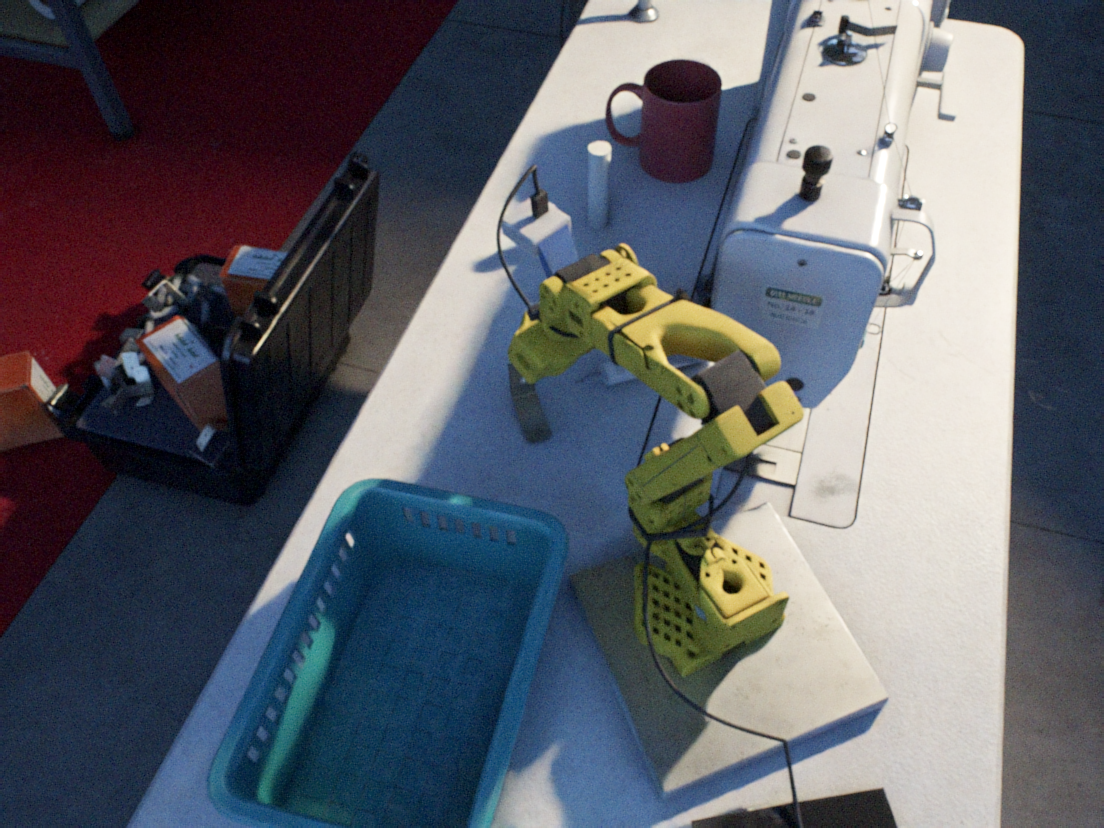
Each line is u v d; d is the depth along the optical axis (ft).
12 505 5.422
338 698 2.141
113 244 6.759
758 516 2.376
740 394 1.618
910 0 2.499
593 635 2.190
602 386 2.708
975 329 2.828
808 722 2.057
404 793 2.017
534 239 2.081
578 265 1.930
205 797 2.026
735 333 1.697
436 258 6.646
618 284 1.832
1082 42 8.226
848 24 2.362
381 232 6.817
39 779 4.489
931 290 2.929
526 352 2.121
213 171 7.252
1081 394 5.847
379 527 2.258
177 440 5.130
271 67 8.103
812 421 2.624
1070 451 5.587
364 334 6.212
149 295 5.481
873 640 2.229
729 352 1.695
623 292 1.870
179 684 4.768
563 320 2.005
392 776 2.035
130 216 6.942
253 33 8.433
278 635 1.934
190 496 5.454
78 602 5.051
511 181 3.269
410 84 7.938
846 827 1.948
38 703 4.715
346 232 4.733
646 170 3.275
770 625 2.040
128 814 4.388
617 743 2.087
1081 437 5.648
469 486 2.504
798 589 2.251
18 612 5.017
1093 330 6.171
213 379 4.926
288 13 8.632
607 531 2.416
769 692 2.099
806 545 2.386
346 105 7.757
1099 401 5.813
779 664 2.138
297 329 4.551
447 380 2.727
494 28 8.454
